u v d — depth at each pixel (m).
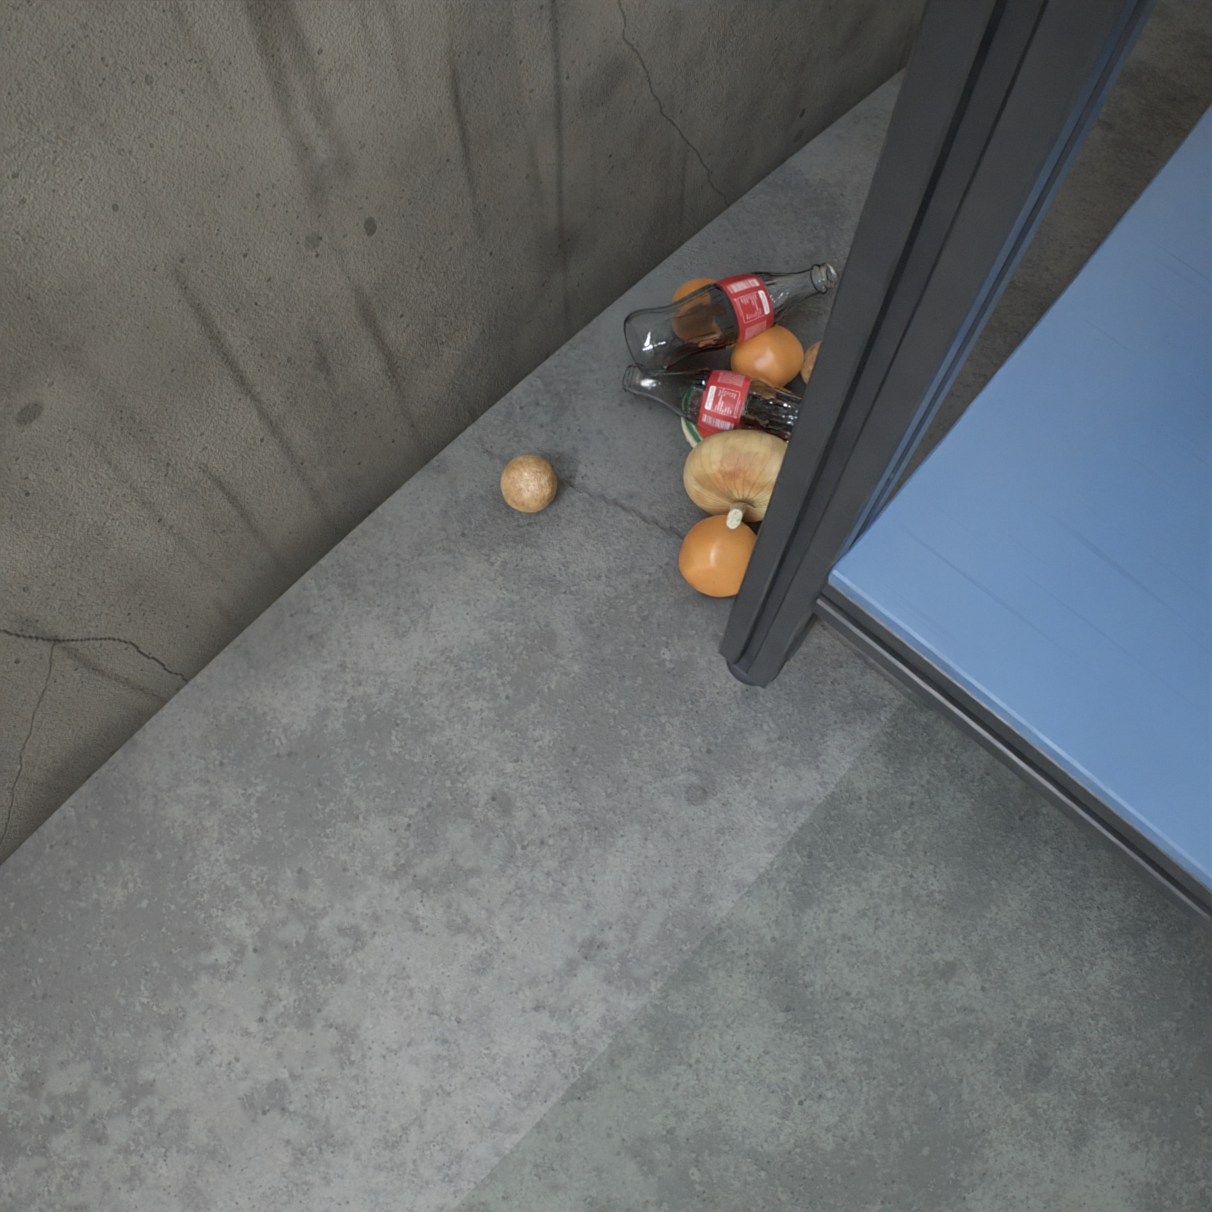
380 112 0.442
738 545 0.632
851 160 0.852
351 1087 0.552
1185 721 0.401
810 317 0.777
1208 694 0.406
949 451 0.457
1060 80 0.181
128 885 0.601
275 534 0.625
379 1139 0.540
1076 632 0.419
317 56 0.388
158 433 0.474
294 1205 0.523
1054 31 0.173
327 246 0.480
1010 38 0.191
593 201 0.651
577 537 0.699
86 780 0.629
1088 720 0.403
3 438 0.393
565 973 0.580
